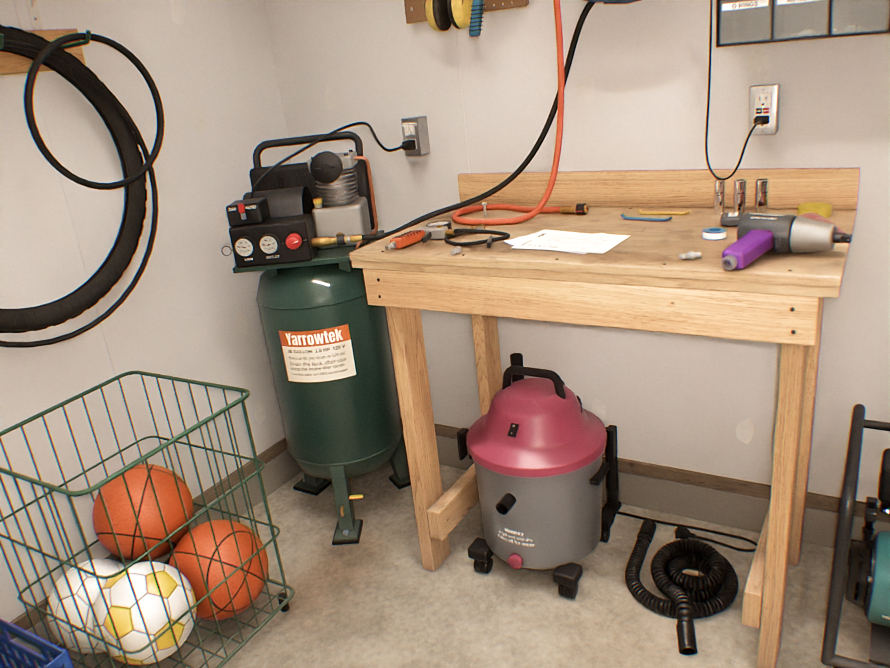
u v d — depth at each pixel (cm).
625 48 169.4
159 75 189.7
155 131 190.5
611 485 196.4
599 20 170.1
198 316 209.1
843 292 163.5
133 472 173.9
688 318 128.3
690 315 127.9
